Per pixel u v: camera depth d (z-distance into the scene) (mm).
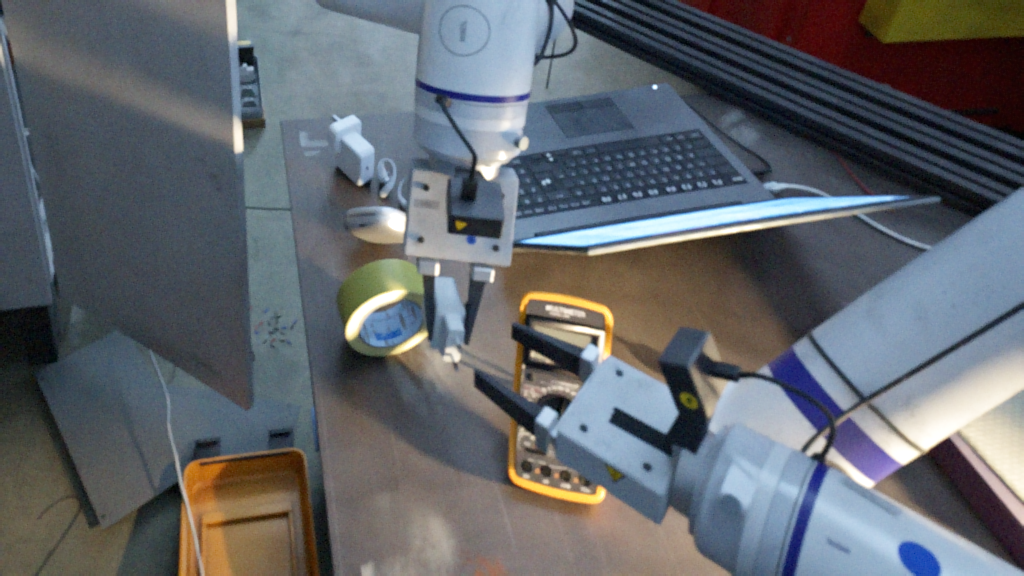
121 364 2118
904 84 2635
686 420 715
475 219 734
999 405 1096
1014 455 1051
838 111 1527
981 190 1375
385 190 1374
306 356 2163
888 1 2391
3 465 1965
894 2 2372
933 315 781
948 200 1403
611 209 1344
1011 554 1016
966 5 2380
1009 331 760
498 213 737
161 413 2023
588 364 819
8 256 1943
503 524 1005
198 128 1497
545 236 1269
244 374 1767
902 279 813
